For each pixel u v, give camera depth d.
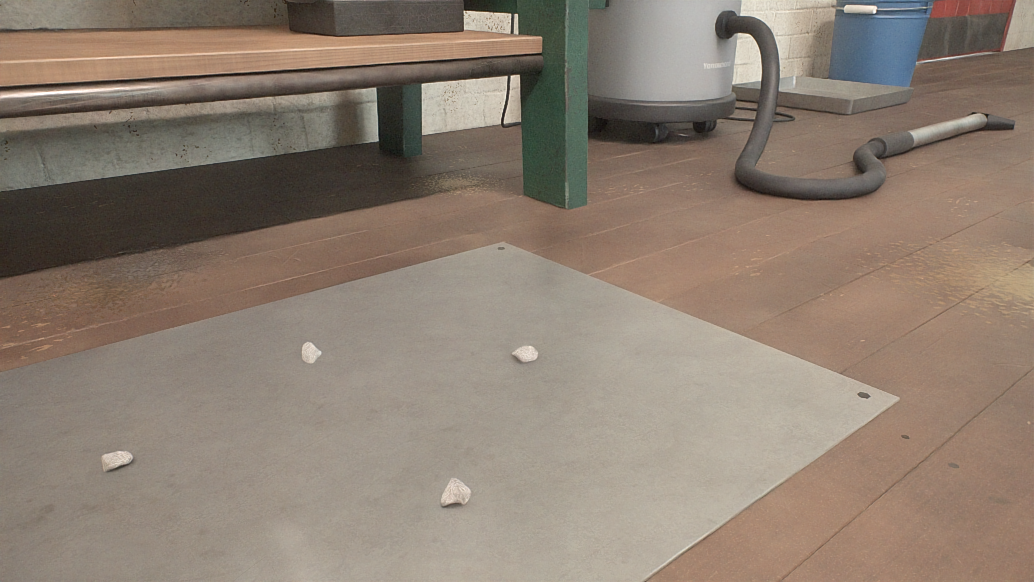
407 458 0.524
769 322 0.747
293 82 0.839
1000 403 0.609
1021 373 0.657
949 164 1.397
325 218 1.054
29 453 0.528
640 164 1.382
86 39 0.893
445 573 0.424
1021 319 0.761
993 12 3.367
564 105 1.055
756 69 2.339
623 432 0.557
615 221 1.054
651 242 0.972
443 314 0.749
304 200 1.138
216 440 0.543
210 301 0.781
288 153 1.450
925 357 0.682
